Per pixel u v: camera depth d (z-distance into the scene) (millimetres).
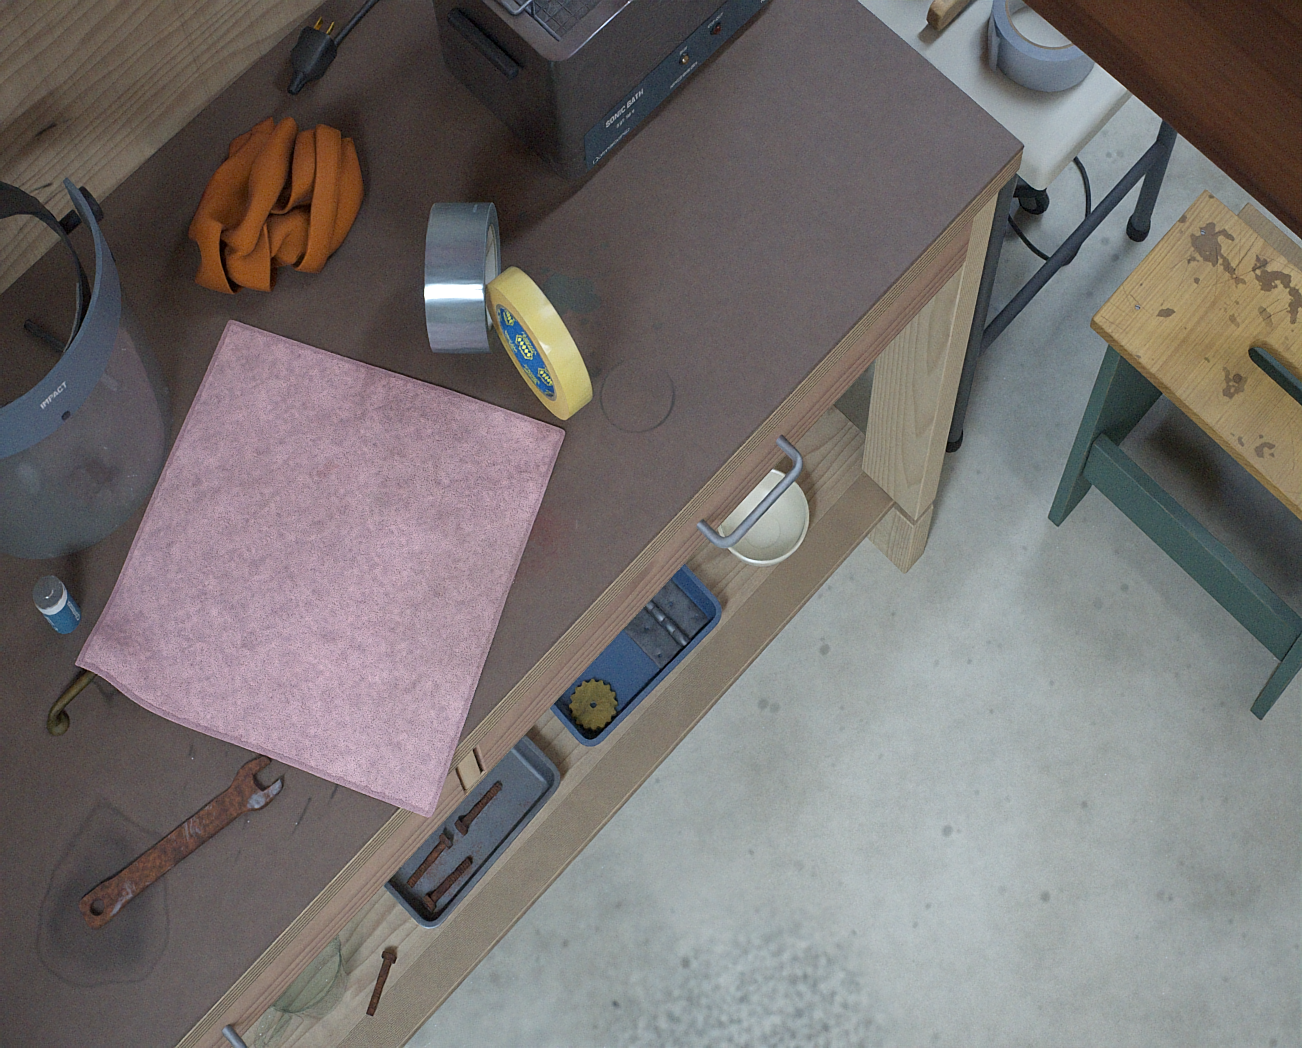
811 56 1731
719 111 1708
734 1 1682
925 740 2375
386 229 1661
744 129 1701
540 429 1588
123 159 1662
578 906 2294
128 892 1436
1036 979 2265
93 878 1446
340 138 1653
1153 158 2447
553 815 2181
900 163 1690
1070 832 2332
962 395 2394
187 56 1647
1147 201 2563
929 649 2419
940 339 1969
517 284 1513
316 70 1700
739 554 2251
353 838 1461
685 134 1699
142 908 1438
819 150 1694
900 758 2366
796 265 1650
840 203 1674
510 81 1606
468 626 1523
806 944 2279
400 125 1701
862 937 2283
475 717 1498
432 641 1518
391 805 1471
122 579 1535
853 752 2368
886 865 2316
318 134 1643
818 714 2386
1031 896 2302
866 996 2257
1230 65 224
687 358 1616
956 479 2506
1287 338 2075
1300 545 2475
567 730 2218
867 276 1647
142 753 1484
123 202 1670
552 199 1673
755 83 1720
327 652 1513
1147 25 231
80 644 1517
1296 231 234
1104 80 1846
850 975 2266
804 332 1626
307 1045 2080
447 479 1571
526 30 1530
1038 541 2474
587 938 2279
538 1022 2241
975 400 2549
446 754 1484
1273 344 2073
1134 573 2459
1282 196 232
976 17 1872
